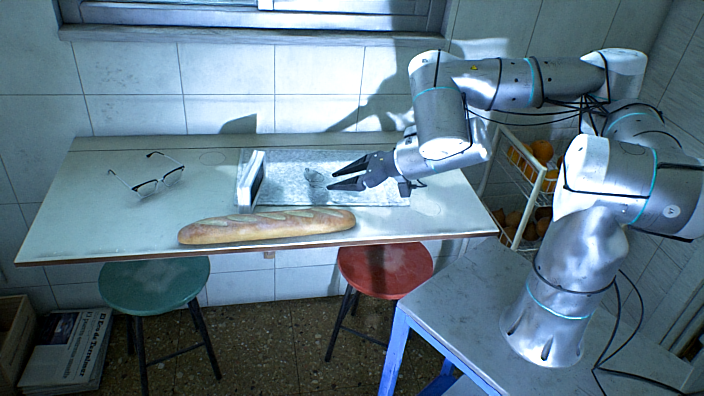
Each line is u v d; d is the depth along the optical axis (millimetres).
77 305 1746
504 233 1604
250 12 1308
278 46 1334
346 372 1700
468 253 1137
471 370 909
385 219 1201
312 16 1345
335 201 1234
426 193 1304
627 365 925
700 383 1714
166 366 1658
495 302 1023
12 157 1377
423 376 1715
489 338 947
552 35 1471
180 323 1802
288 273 1851
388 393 1167
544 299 857
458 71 1002
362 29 1393
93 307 1766
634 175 696
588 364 919
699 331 1585
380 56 1407
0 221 1489
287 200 1220
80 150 1322
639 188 695
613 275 803
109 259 1031
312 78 1407
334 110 1481
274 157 1370
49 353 1592
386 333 1847
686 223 696
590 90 1034
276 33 1312
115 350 1689
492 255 1139
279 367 1693
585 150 717
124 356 1674
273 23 1336
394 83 1466
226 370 1666
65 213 1117
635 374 911
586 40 1503
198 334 1771
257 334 1793
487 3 1374
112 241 1059
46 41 1217
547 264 833
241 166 1320
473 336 948
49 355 1586
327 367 1709
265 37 1298
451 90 990
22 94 1281
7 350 1484
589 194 717
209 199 1203
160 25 1286
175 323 1800
